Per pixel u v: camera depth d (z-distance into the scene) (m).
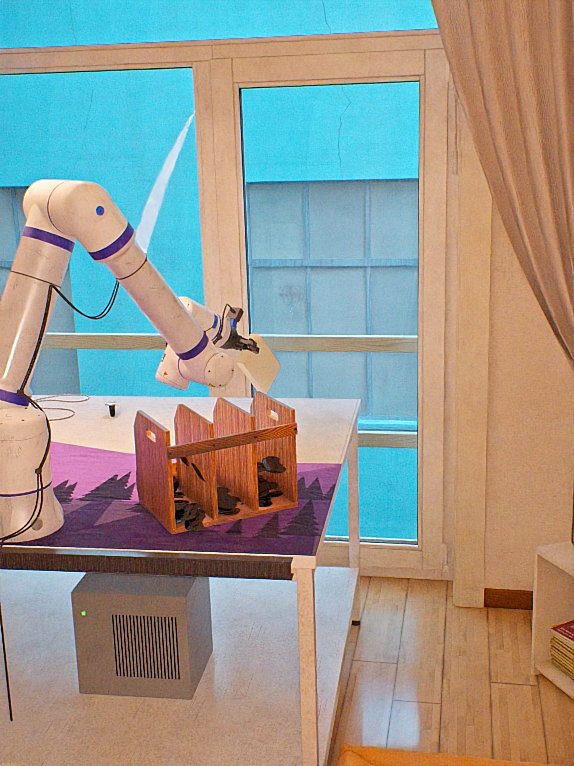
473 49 3.204
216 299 3.821
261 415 2.581
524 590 3.682
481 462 3.570
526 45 3.116
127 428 3.184
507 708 3.082
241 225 3.712
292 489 2.472
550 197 3.226
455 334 3.687
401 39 3.460
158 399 3.516
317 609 3.258
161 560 2.224
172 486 2.313
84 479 2.728
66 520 2.444
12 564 2.286
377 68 3.479
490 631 3.544
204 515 2.405
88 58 3.675
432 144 3.510
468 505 3.620
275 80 3.553
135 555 2.237
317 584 3.435
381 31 3.483
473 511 3.623
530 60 3.128
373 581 3.955
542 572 3.174
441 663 3.346
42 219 2.454
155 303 2.537
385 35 3.470
